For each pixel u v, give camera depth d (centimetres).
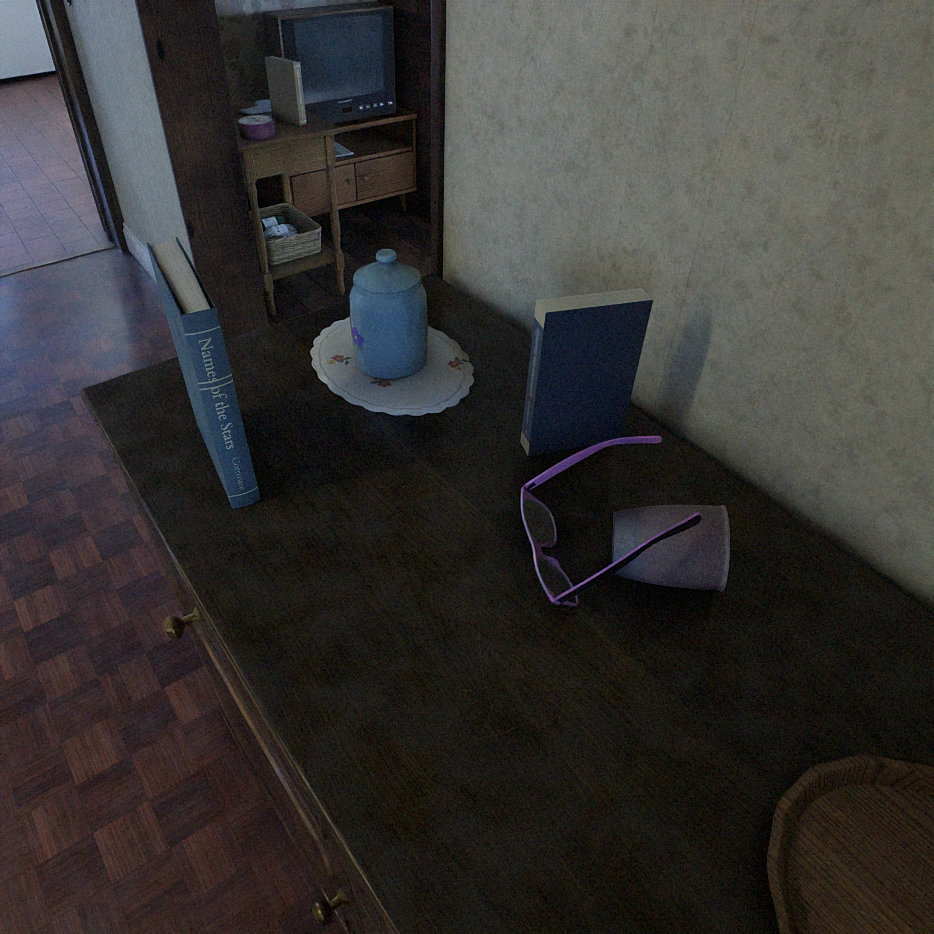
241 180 226.9
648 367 85.7
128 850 128.5
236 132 239.0
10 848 127.2
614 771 52.0
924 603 67.4
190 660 160.0
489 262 103.3
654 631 61.7
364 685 56.8
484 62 87.1
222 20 287.8
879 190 56.0
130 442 78.3
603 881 46.2
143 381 87.1
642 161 74.1
